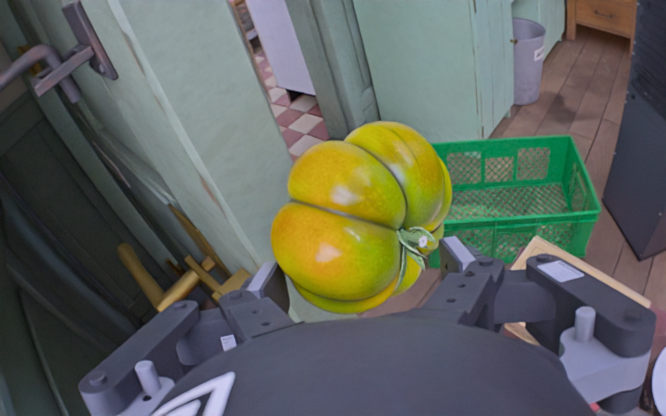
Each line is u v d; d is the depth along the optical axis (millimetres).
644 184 1095
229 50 159
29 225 867
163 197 380
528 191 1582
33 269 638
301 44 1764
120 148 457
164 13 132
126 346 100
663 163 960
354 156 154
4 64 766
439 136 1857
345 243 142
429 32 1475
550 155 1467
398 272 168
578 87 1972
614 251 1274
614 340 71
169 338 107
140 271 361
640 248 1184
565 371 67
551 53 2269
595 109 1817
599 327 77
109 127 399
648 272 1165
